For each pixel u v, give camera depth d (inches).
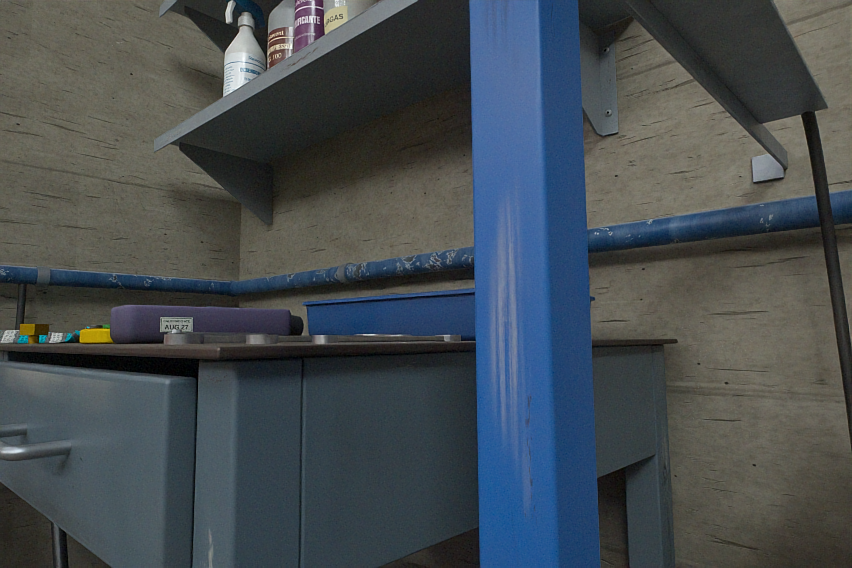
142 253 50.09
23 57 44.59
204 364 11.42
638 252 28.94
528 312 9.45
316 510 11.66
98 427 13.82
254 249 55.16
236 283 53.24
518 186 9.77
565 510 9.10
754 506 24.62
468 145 37.28
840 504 22.58
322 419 11.95
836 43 23.75
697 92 27.49
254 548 10.59
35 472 17.36
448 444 14.82
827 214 20.93
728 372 25.69
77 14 47.71
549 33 9.95
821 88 24.00
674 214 27.83
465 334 21.41
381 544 12.87
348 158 45.97
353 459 12.47
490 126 10.28
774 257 24.76
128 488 12.27
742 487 24.99
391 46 32.94
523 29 9.93
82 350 14.95
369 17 29.14
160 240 51.33
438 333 22.29
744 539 24.80
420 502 13.90
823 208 20.95
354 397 12.63
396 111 42.37
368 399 12.92
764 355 24.76
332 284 46.27
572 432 9.46
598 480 29.56
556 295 9.42
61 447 15.01
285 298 50.85
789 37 14.98
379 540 12.84
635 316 28.82
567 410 9.39
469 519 15.21
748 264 25.44
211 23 50.19
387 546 13.00
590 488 9.76
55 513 15.70
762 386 24.73
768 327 24.73
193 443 11.64
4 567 41.24
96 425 13.93
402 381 13.77
